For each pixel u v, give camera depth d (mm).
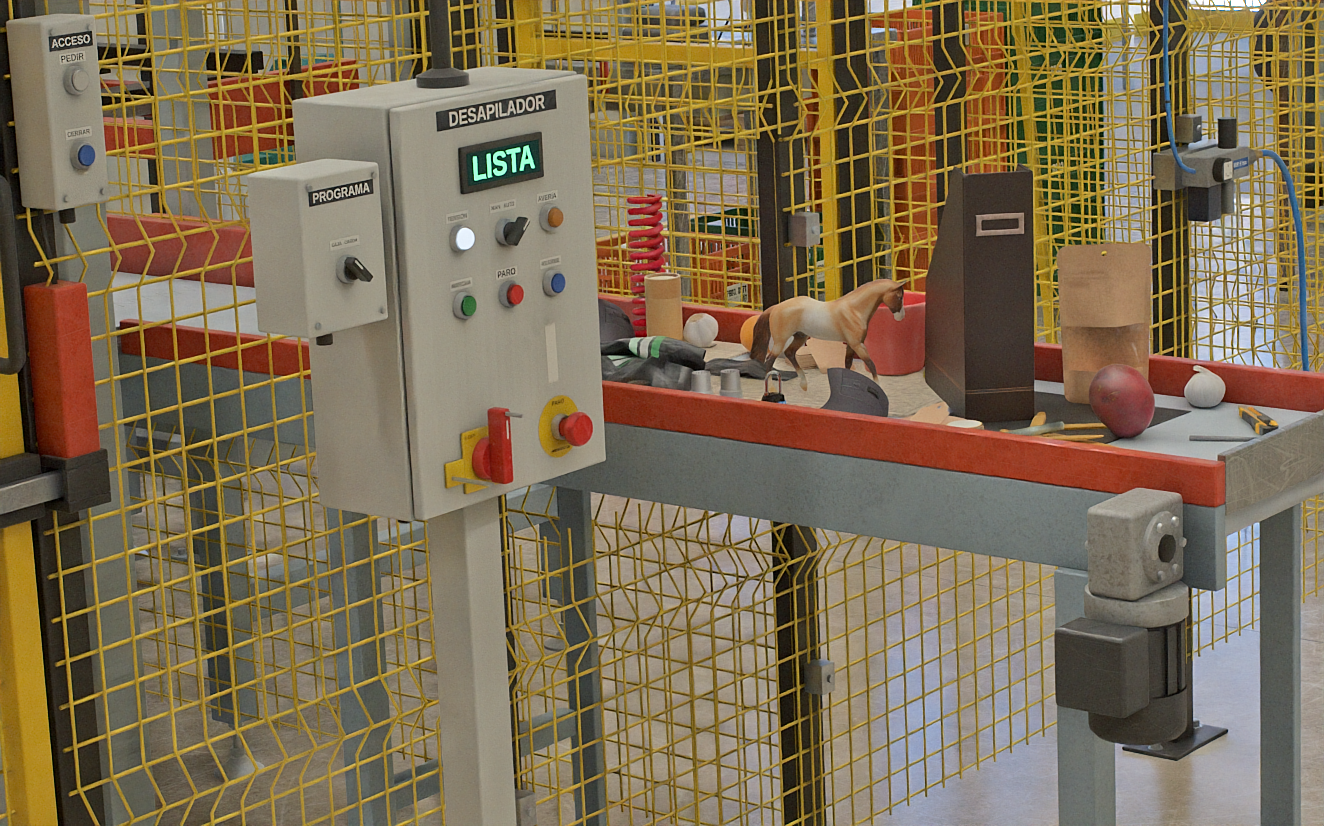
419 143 3427
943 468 3731
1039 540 3665
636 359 4221
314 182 3310
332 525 4390
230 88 3632
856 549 6892
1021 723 5702
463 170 3479
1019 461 3661
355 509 3553
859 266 7065
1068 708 3669
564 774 5539
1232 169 5255
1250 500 3574
